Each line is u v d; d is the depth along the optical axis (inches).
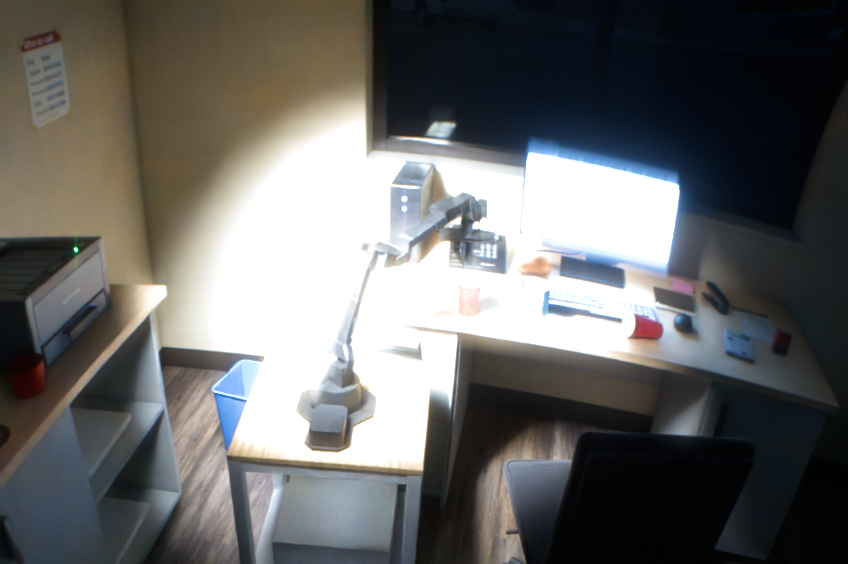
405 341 85.85
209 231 110.78
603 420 116.54
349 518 88.76
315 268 111.49
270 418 78.16
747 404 78.84
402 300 85.89
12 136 73.45
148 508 97.75
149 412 89.28
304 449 74.47
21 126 74.35
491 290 88.13
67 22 75.25
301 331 120.20
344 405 76.52
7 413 63.93
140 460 98.04
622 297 88.45
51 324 67.09
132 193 105.09
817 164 78.86
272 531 93.27
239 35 86.07
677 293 89.23
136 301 77.71
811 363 80.08
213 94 93.66
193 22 85.54
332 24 82.57
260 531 101.86
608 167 81.69
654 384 108.69
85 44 80.25
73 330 69.32
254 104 93.82
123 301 77.93
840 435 103.12
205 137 99.11
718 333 83.36
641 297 88.84
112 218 101.66
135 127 99.59
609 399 113.69
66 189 88.04
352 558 86.36
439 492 102.43
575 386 113.94
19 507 63.24
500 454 112.50
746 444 57.43
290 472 74.62
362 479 73.95
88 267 70.57
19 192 78.59
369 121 94.52
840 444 104.20
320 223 105.82
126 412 89.49
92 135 89.55
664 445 57.70
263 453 74.17
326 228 106.20
